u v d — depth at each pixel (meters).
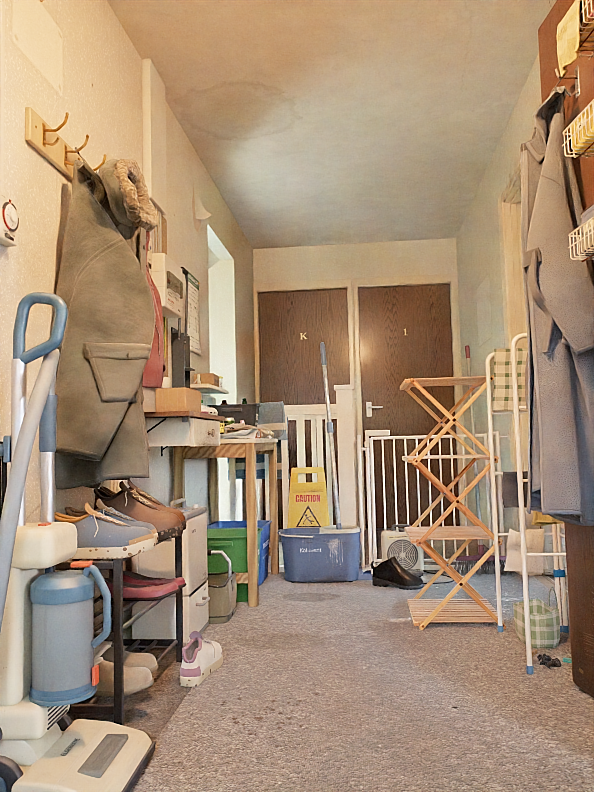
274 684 2.028
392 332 5.596
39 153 1.921
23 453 1.369
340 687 1.989
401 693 1.931
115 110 2.543
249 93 3.178
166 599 2.390
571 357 1.763
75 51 2.194
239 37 2.738
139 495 2.120
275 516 3.739
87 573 1.461
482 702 1.850
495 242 3.949
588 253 1.603
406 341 5.579
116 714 1.698
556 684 1.971
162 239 3.036
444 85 3.150
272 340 5.696
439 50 2.865
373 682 2.024
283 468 3.836
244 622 2.738
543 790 1.383
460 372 5.476
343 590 3.279
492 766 1.489
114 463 1.862
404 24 2.679
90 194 1.977
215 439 2.825
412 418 5.529
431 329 5.565
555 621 2.307
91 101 2.314
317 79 3.070
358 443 3.808
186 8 2.548
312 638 2.492
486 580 3.427
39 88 1.934
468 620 2.588
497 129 3.614
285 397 5.651
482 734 1.651
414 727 1.701
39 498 1.856
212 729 1.719
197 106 3.288
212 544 3.086
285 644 2.426
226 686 2.021
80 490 2.123
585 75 1.810
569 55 1.602
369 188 4.415
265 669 2.164
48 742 1.443
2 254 1.705
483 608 2.560
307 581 3.471
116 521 1.815
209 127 3.510
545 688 1.941
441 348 5.545
